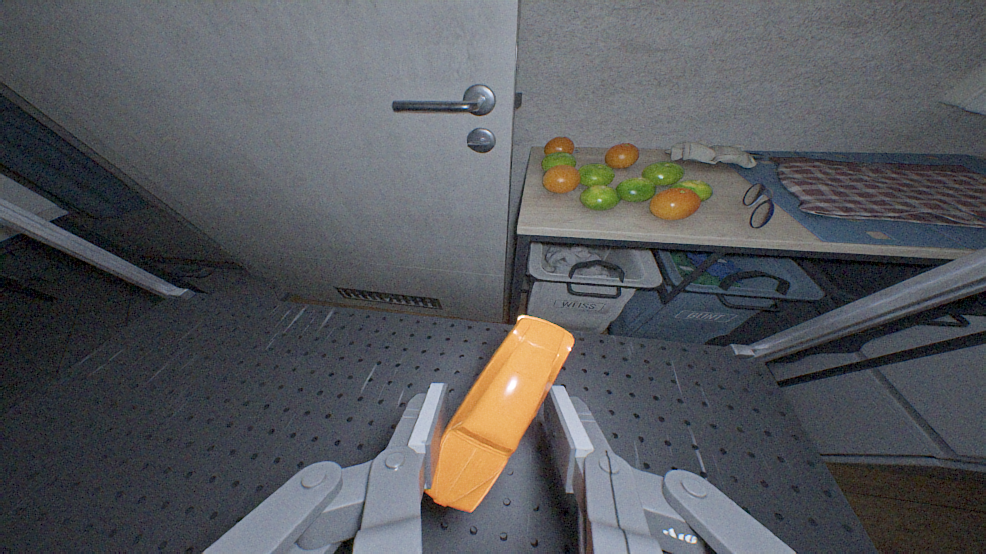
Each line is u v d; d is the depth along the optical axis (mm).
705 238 388
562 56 531
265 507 63
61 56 512
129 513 247
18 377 1117
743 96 549
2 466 277
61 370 1136
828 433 797
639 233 397
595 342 365
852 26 449
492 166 567
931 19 432
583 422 98
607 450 86
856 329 247
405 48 416
